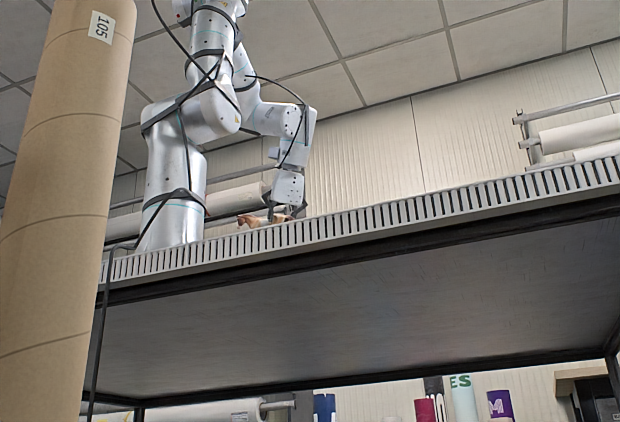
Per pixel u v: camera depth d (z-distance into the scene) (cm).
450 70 315.5
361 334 141.3
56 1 57.6
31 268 42.8
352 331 137.8
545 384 242.8
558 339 160.2
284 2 264.0
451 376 230.6
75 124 49.7
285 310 117.2
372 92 330.2
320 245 80.2
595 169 69.2
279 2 263.8
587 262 99.0
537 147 290.4
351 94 330.9
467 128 311.0
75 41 53.7
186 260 86.2
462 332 145.2
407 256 91.4
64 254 44.5
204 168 114.2
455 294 113.0
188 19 138.2
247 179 356.3
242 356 158.7
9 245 43.8
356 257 81.2
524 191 71.1
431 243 77.7
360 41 290.6
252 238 83.8
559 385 202.6
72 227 45.8
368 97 334.4
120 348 141.4
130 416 278.7
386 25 281.1
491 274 102.3
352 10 270.8
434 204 75.2
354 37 287.7
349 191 323.1
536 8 275.9
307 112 164.8
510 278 105.1
